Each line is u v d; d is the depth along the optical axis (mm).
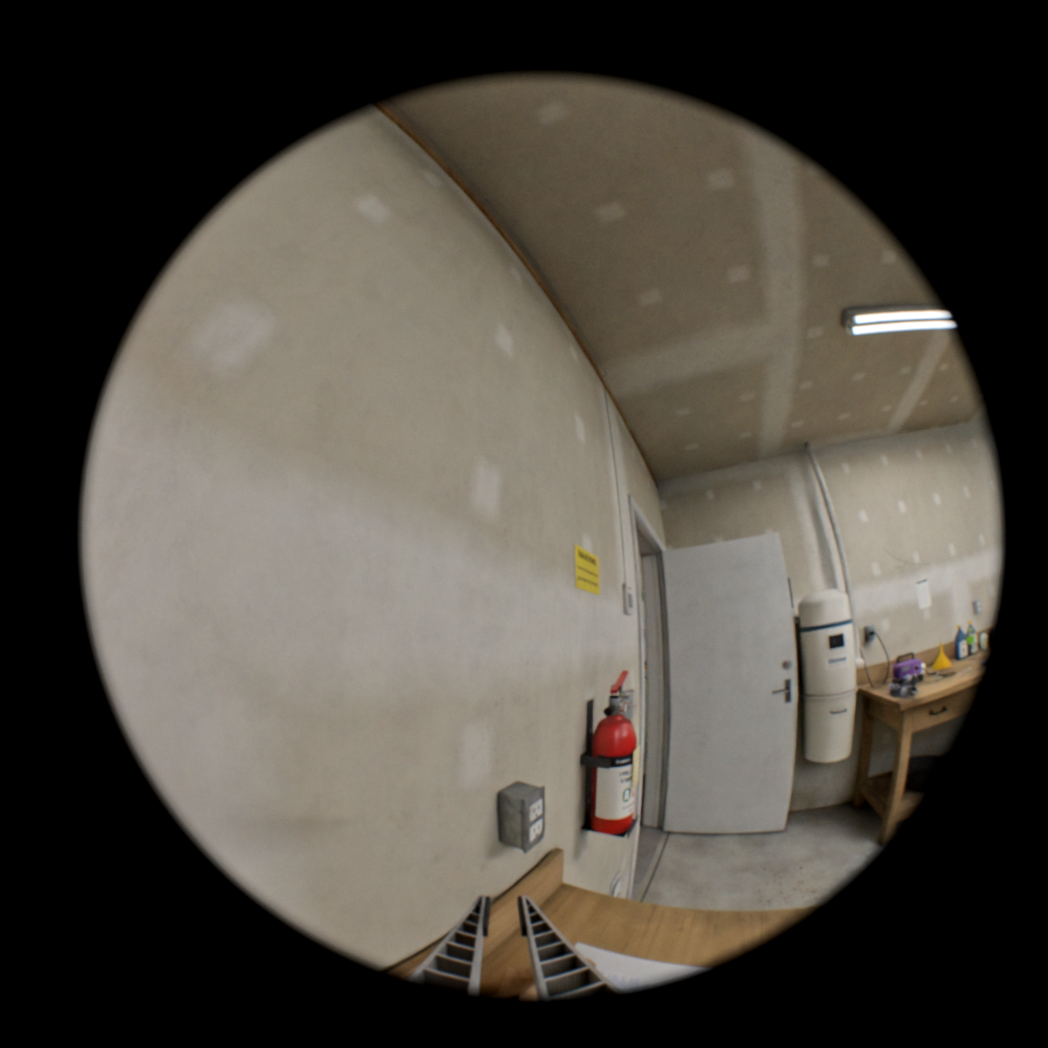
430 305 409
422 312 392
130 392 78
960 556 854
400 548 323
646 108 274
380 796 219
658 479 2419
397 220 337
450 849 257
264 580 188
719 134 293
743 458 2022
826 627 1212
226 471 165
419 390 377
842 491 1581
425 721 298
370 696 251
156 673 90
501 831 329
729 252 701
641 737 1004
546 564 605
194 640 125
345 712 223
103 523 68
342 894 128
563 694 575
